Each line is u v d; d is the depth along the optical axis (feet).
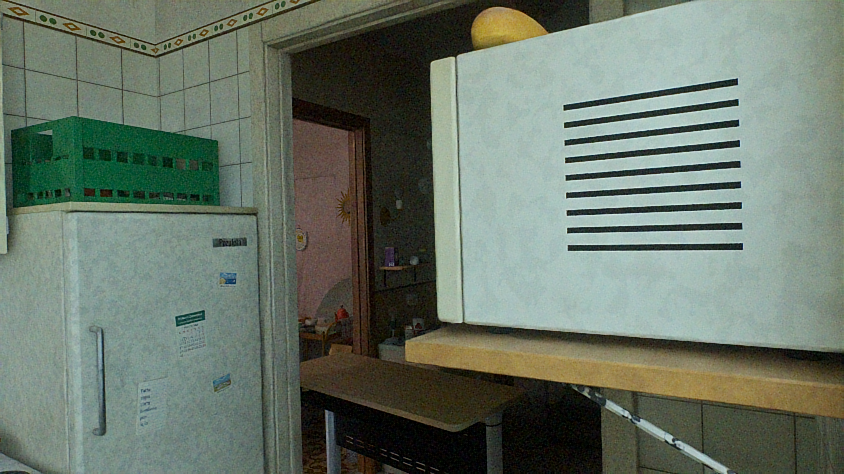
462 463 7.244
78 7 5.749
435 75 1.560
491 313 1.475
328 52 9.233
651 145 1.246
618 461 3.587
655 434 1.242
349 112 9.685
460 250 1.535
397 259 10.239
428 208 12.016
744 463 3.230
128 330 4.210
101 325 4.035
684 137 1.208
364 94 10.084
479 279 1.493
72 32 5.673
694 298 1.202
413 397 6.918
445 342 1.470
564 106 1.355
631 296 1.275
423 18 9.374
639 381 1.176
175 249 4.576
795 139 1.097
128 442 4.187
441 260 1.559
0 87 4.242
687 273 1.209
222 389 4.931
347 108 9.639
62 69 5.598
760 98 1.129
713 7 1.173
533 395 14.458
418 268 11.585
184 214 4.683
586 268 1.332
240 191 5.692
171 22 6.318
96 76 5.894
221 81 5.835
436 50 11.061
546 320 1.390
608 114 1.298
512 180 1.435
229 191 5.790
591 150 1.321
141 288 4.310
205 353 4.803
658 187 1.239
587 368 1.237
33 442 4.254
